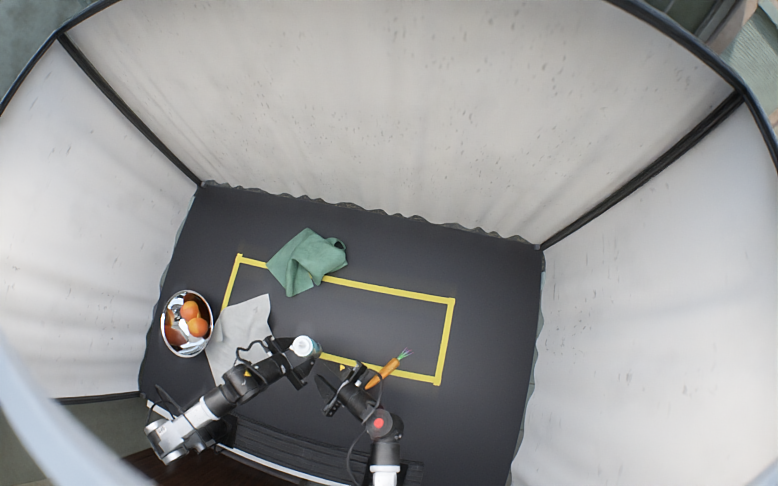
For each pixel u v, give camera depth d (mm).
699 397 249
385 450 460
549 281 931
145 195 818
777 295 146
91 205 591
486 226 999
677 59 243
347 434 813
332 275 983
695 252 337
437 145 648
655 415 334
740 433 139
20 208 343
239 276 981
